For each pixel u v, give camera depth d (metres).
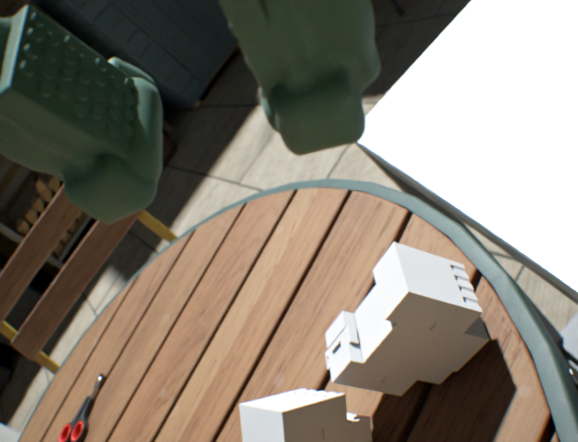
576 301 0.323
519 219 0.355
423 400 0.330
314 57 0.091
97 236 1.144
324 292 0.445
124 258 2.979
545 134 0.379
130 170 0.109
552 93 0.396
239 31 0.082
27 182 3.733
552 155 0.364
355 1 0.082
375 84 2.135
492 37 0.490
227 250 0.599
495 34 0.490
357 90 0.097
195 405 0.479
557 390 0.268
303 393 0.315
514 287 0.325
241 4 0.078
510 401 0.281
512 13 0.489
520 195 0.365
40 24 0.096
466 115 0.454
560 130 0.370
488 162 0.405
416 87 0.533
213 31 3.535
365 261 0.432
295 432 0.276
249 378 0.456
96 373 0.659
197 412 0.471
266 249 0.545
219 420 0.444
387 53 2.214
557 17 0.439
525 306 0.311
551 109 0.388
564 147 0.360
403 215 0.432
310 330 0.431
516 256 0.370
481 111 0.444
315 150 0.101
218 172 2.728
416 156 0.471
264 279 0.517
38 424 0.701
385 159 0.501
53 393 0.722
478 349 0.300
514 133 0.402
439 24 2.055
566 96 0.384
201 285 0.596
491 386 0.295
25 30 0.093
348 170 1.922
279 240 0.537
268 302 0.491
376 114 0.556
